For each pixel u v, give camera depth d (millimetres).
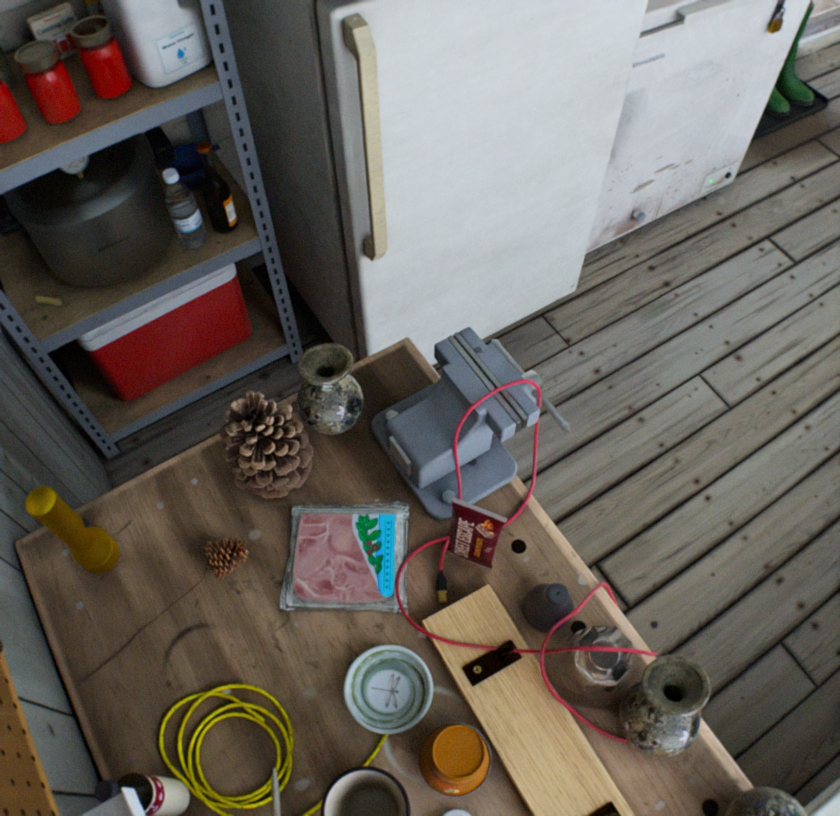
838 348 2068
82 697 766
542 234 1706
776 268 2232
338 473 908
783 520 1789
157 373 1871
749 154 2529
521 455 1903
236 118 1337
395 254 1464
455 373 831
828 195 2418
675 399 1983
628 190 2064
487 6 1092
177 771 724
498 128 1335
